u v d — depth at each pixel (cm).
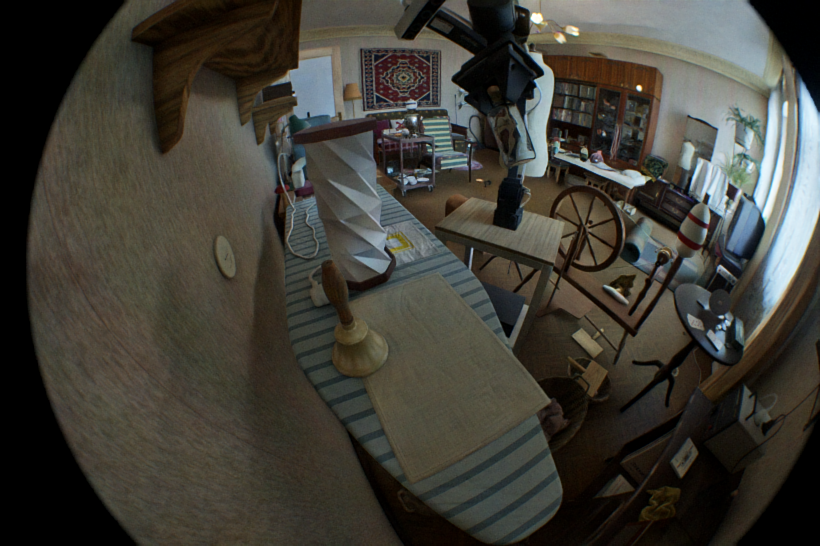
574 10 169.0
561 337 134.1
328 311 38.9
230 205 44.2
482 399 27.6
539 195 311.9
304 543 15.3
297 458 32.6
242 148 57.9
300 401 51.9
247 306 42.3
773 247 58.5
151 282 14.2
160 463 5.9
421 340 34.9
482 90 26.3
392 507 66.2
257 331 43.4
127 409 5.6
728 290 100.3
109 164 6.7
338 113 275.0
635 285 168.4
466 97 28.3
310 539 17.2
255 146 76.7
